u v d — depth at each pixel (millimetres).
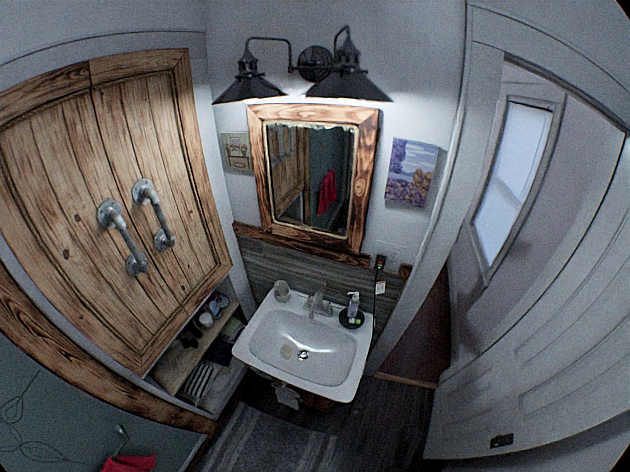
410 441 1038
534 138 890
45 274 264
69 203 322
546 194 775
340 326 986
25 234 210
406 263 793
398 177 616
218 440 1064
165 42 429
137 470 406
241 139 749
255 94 432
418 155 553
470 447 568
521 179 1081
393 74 466
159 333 653
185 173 676
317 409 1317
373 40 427
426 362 1554
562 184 629
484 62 329
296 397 1085
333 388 748
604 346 181
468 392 882
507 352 703
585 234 397
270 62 559
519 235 1039
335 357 954
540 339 511
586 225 390
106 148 387
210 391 1210
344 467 946
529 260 882
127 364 504
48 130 222
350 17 405
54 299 285
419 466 858
